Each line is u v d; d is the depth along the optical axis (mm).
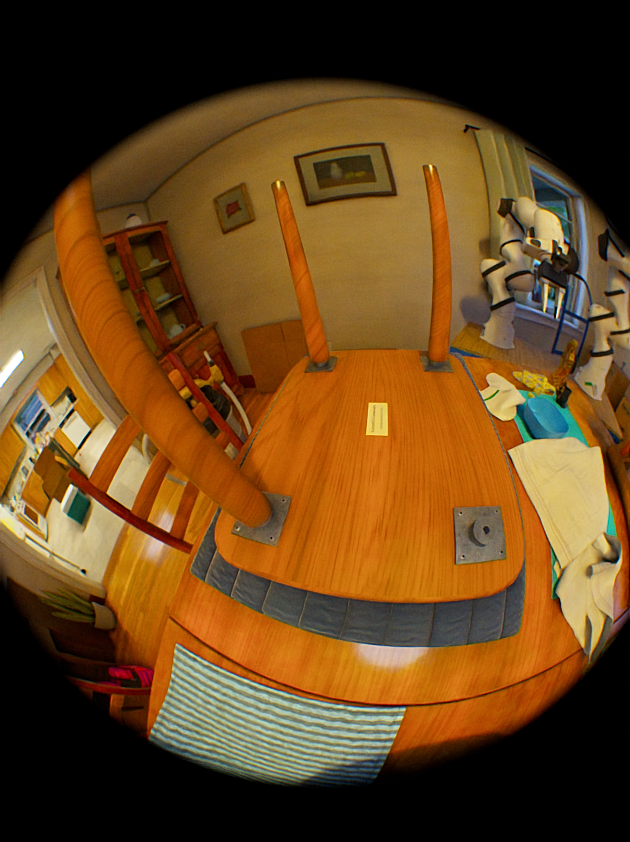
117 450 293
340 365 429
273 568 182
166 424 99
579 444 197
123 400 77
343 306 1287
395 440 268
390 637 127
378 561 171
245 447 392
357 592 154
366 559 175
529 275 343
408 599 139
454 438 249
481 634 96
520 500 207
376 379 371
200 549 223
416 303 1129
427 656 115
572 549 104
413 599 138
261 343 1606
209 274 1203
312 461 271
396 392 336
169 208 644
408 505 205
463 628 110
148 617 603
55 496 940
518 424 294
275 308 1396
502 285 480
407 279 1023
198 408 516
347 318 1351
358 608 157
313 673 123
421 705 63
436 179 106
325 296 1256
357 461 258
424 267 924
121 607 596
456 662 95
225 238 959
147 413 88
